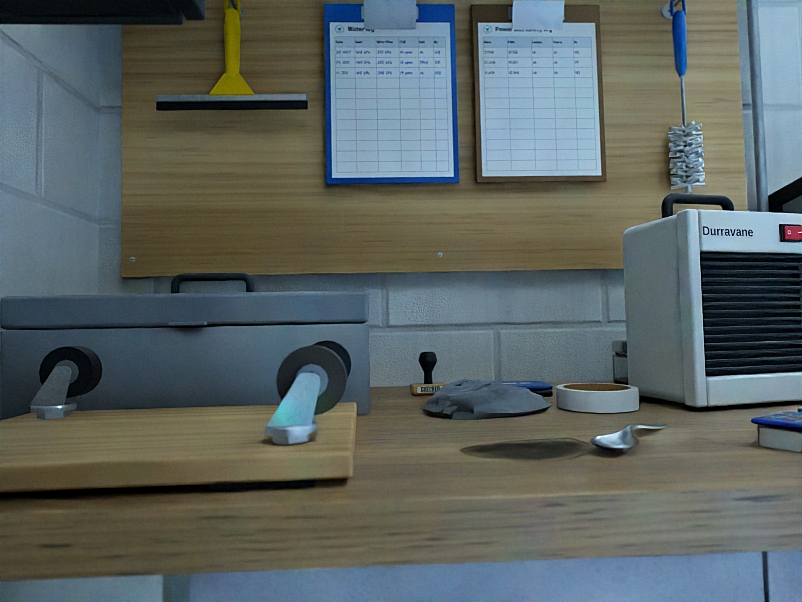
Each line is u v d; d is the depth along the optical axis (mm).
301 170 916
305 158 917
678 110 947
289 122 919
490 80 917
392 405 700
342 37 910
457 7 940
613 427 523
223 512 314
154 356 604
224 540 313
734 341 624
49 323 595
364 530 317
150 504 319
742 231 619
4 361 589
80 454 351
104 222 922
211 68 918
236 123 915
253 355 614
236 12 887
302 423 369
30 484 329
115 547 311
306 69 924
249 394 612
